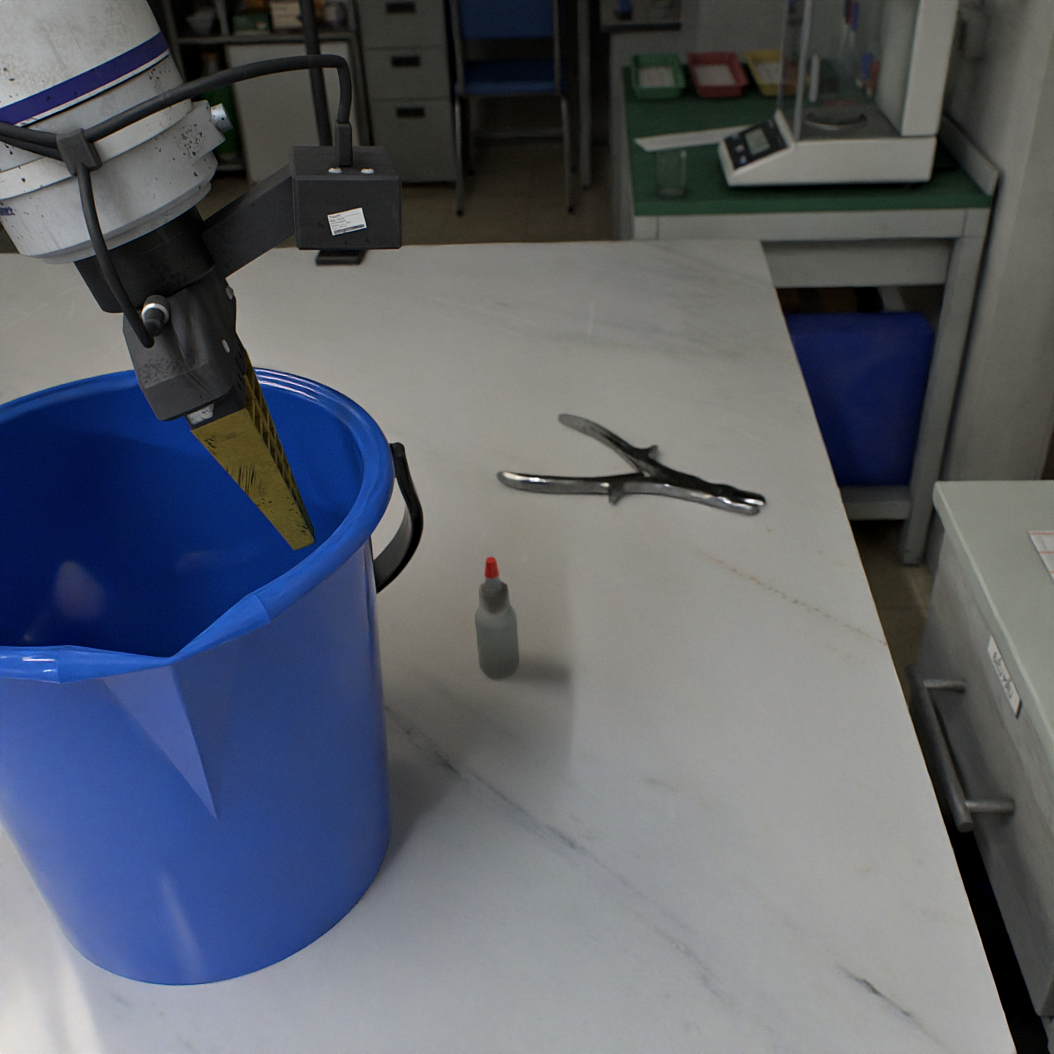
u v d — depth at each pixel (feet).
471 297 4.649
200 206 14.546
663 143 7.275
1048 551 2.899
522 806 2.413
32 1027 2.038
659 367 4.062
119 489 2.306
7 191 1.483
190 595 2.477
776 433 3.646
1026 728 2.594
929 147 6.180
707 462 3.519
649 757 2.513
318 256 4.993
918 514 7.440
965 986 2.026
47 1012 2.061
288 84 14.098
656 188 6.567
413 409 3.882
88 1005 2.069
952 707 3.136
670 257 4.913
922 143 6.170
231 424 1.709
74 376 4.204
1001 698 2.753
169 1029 2.023
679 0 11.691
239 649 1.679
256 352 4.307
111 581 2.384
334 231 1.613
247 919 2.016
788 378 3.951
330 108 14.239
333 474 2.174
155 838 1.830
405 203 14.301
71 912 2.022
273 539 2.388
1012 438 6.862
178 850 1.858
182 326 1.583
